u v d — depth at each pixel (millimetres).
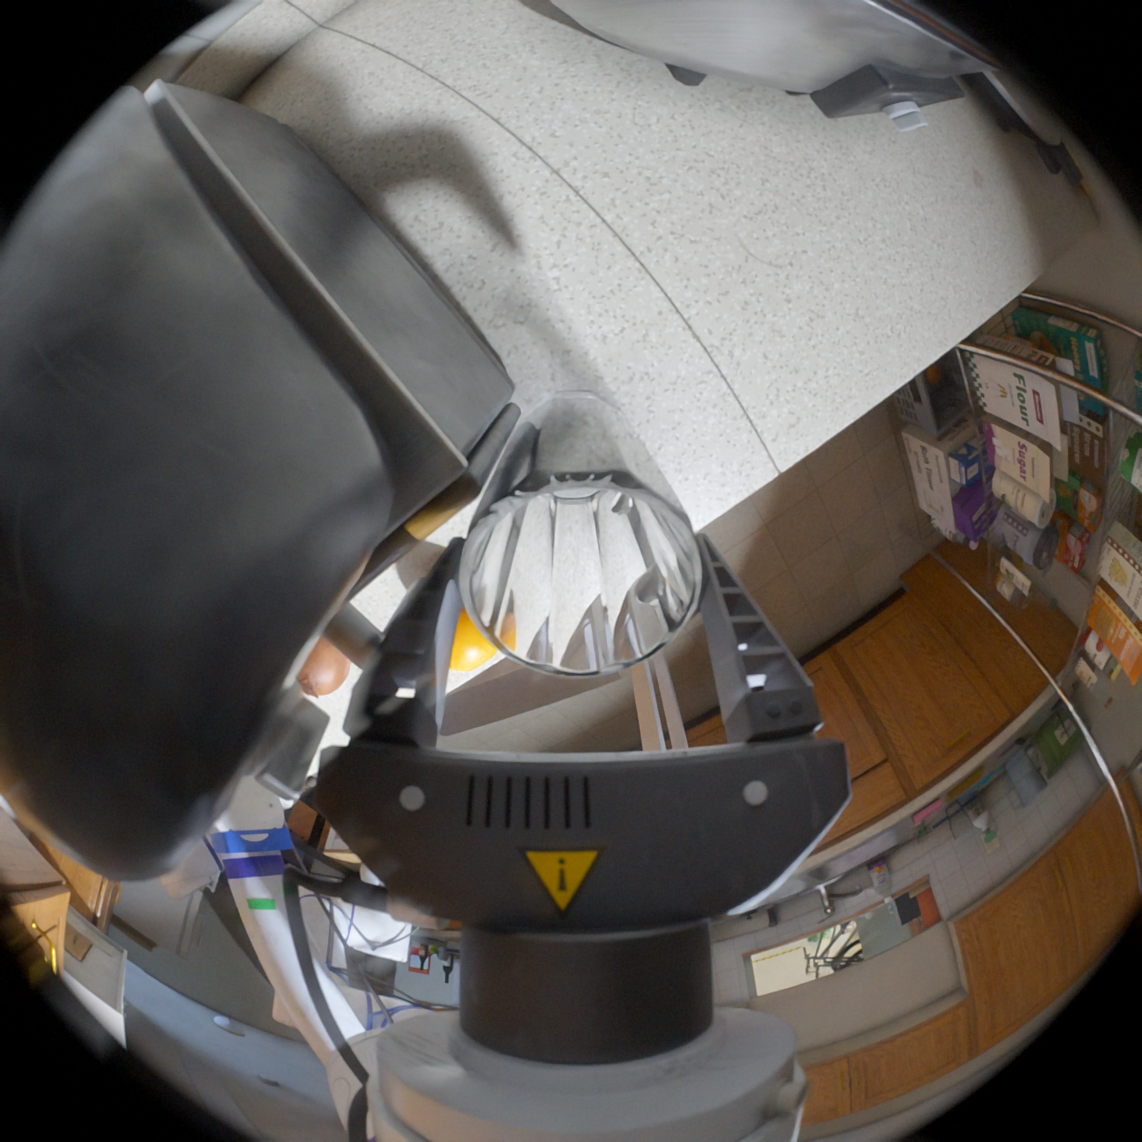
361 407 88
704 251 217
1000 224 138
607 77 138
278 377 61
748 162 174
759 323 242
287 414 60
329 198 126
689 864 70
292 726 99
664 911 63
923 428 890
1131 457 168
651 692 926
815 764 83
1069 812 502
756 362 257
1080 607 624
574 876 69
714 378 265
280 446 56
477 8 79
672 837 75
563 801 81
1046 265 136
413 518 133
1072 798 528
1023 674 795
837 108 103
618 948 51
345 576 74
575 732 1902
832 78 76
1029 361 327
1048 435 384
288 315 75
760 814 76
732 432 285
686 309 240
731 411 277
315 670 311
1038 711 672
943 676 1062
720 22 55
